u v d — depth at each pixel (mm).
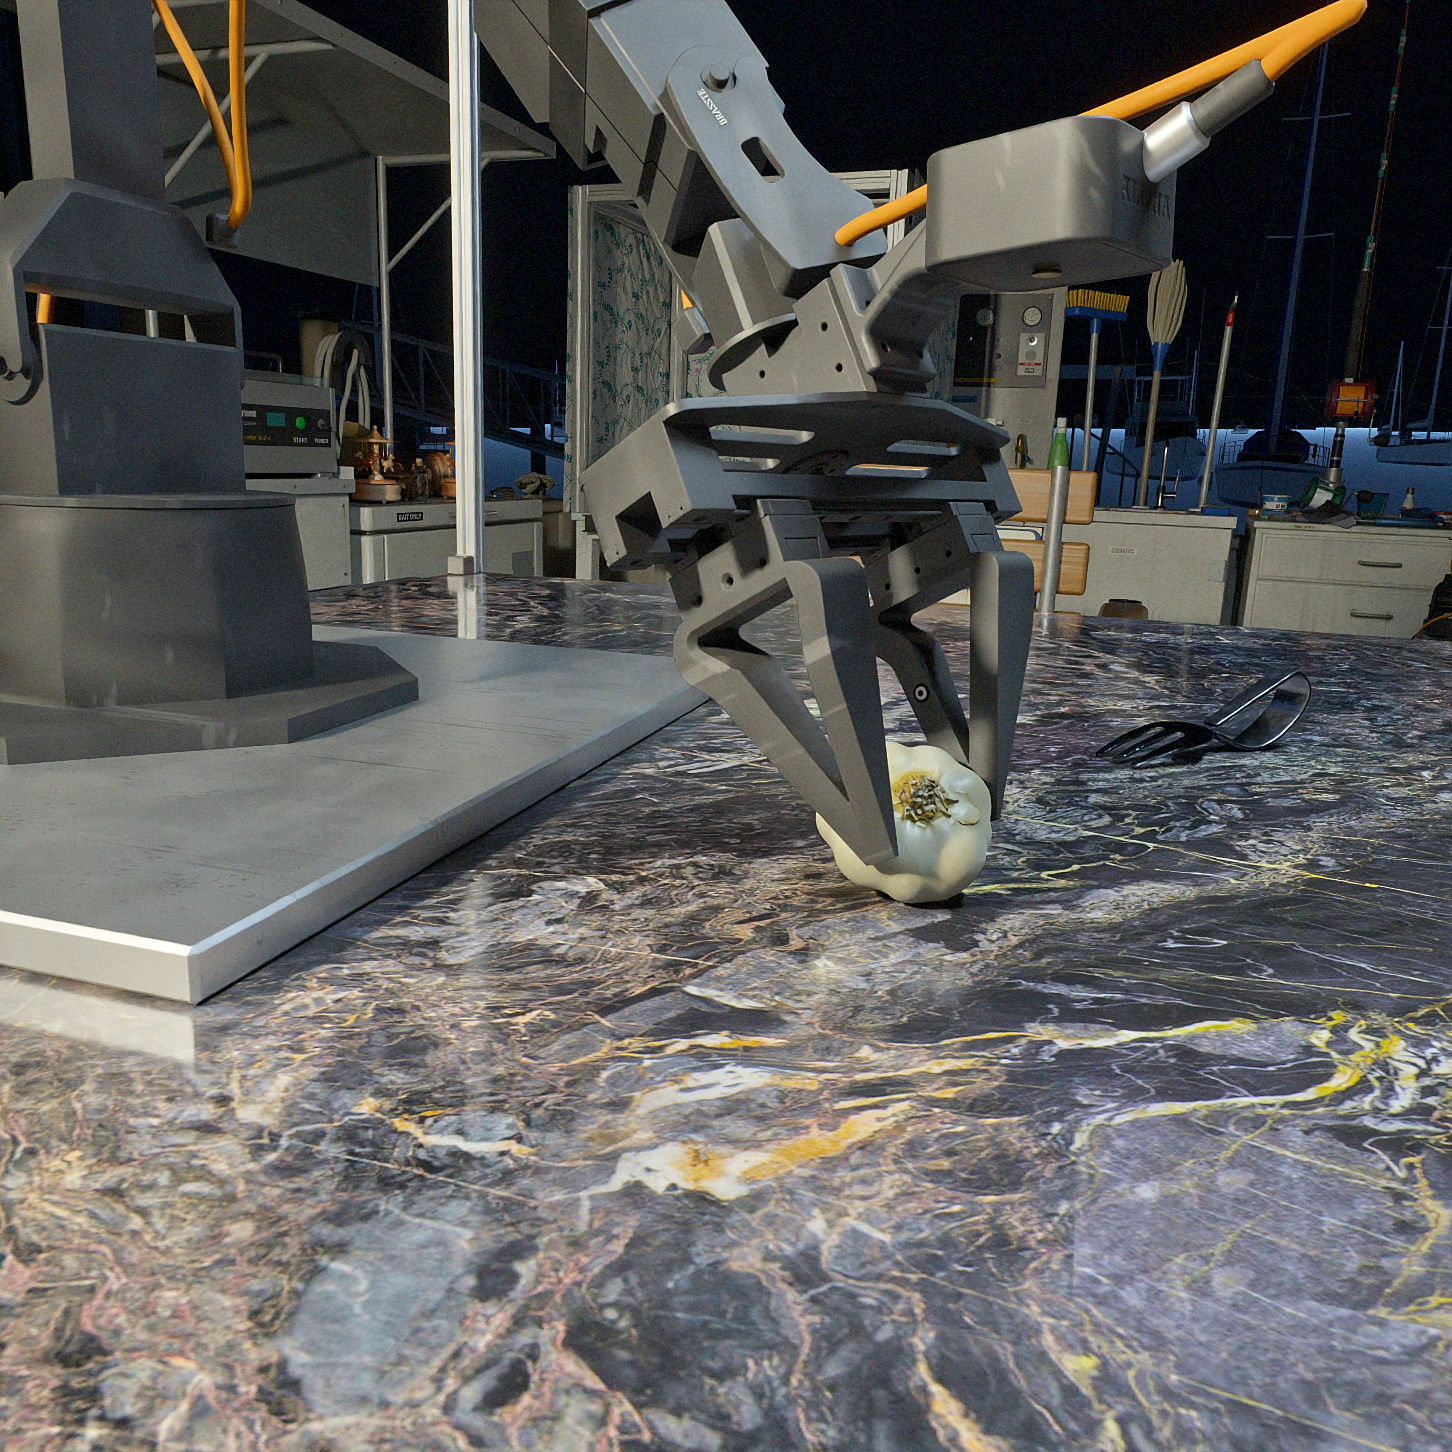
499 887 323
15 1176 191
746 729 302
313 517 2337
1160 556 3332
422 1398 149
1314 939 308
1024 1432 148
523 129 2901
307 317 3843
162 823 323
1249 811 423
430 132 2943
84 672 412
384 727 440
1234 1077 236
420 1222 183
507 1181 194
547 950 284
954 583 352
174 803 341
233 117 437
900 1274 175
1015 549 1689
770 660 309
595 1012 253
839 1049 241
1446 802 444
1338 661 774
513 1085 223
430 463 3130
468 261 1040
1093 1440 147
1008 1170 202
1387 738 550
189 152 2430
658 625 820
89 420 423
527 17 351
